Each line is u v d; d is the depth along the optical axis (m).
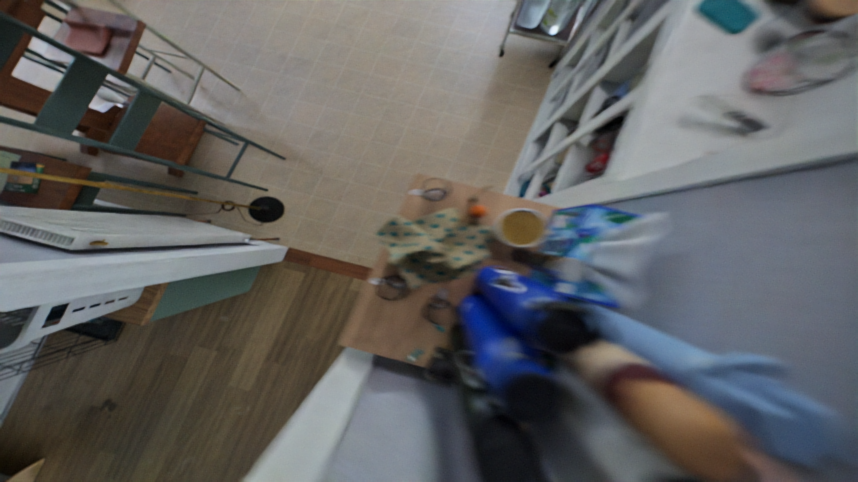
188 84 1.322
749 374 0.150
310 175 1.283
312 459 0.242
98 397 1.214
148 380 1.218
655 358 0.189
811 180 0.190
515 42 1.325
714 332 0.207
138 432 1.202
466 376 0.247
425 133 1.294
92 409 1.211
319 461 0.242
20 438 1.204
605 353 0.189
